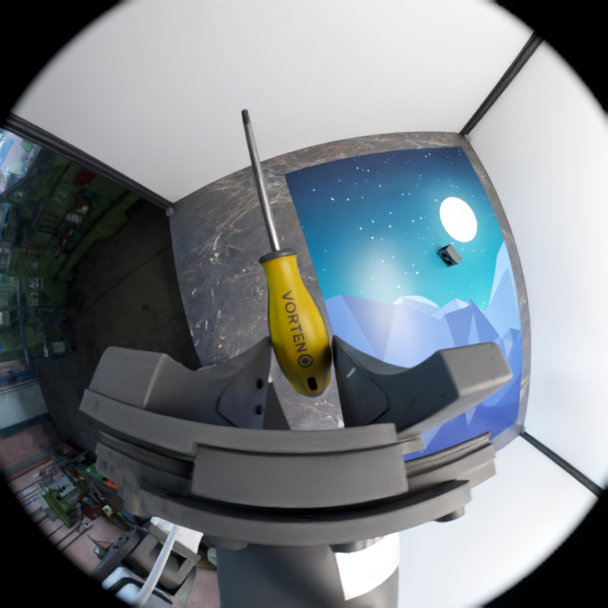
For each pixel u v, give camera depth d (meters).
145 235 1.433
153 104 0.173
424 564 0.155
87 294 1.534
